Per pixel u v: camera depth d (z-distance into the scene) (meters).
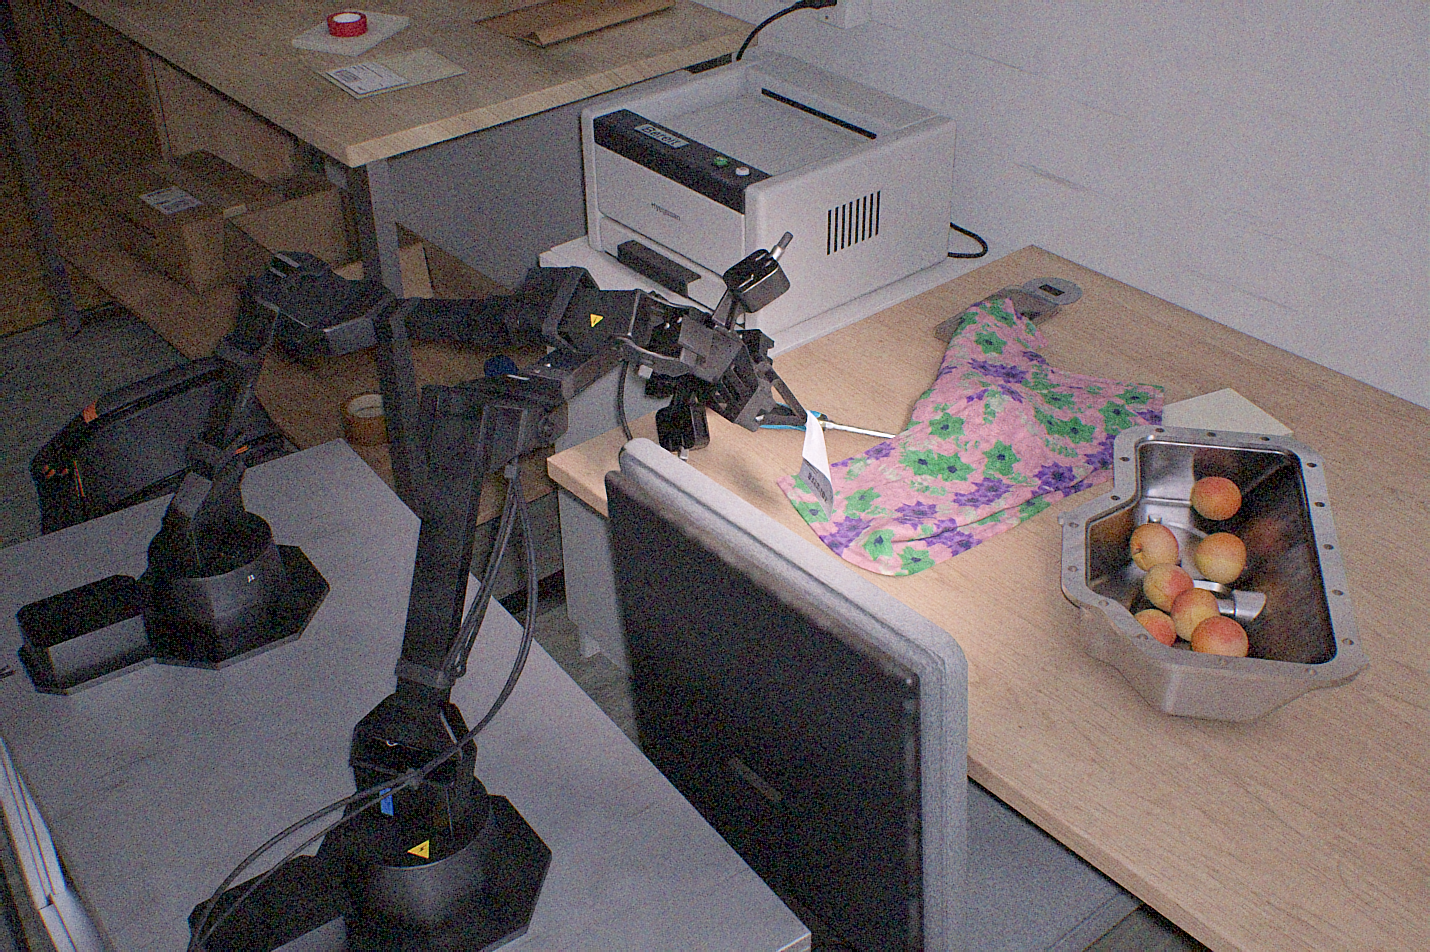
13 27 5.227
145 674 1.716
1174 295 2.120
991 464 1.784
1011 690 1.509
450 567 1.375
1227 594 1.613
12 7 4.119
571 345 1.487
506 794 1.566
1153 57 2.015
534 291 1.477
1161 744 1.451
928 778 1.403
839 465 1.810
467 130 2.264
